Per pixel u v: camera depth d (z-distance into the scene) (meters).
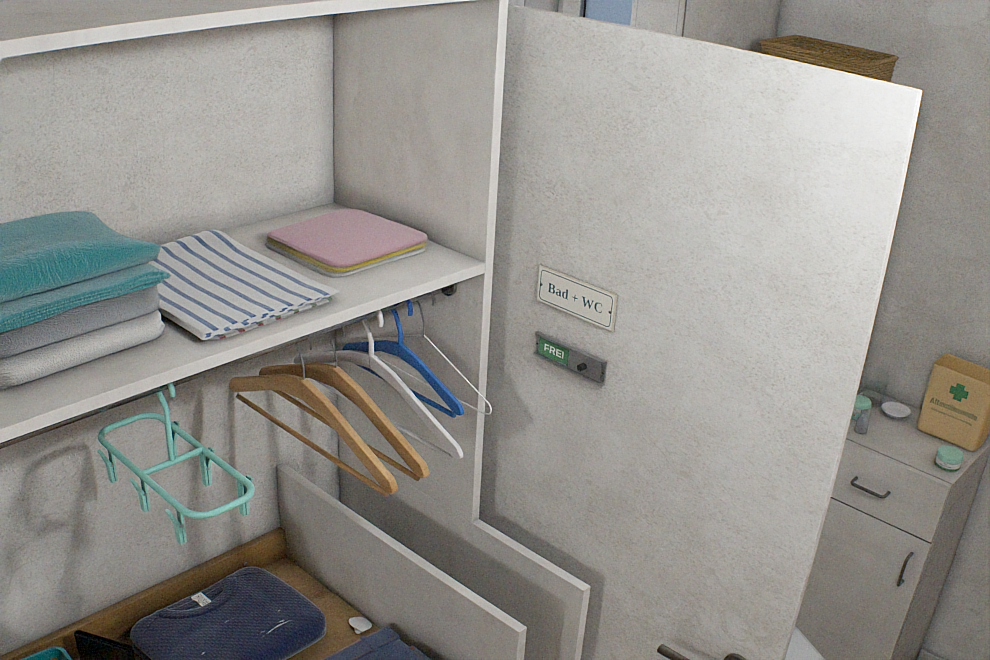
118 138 1.494
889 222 1.214
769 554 1.492
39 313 1.167
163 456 1.765
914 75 2.540
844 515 2.699
